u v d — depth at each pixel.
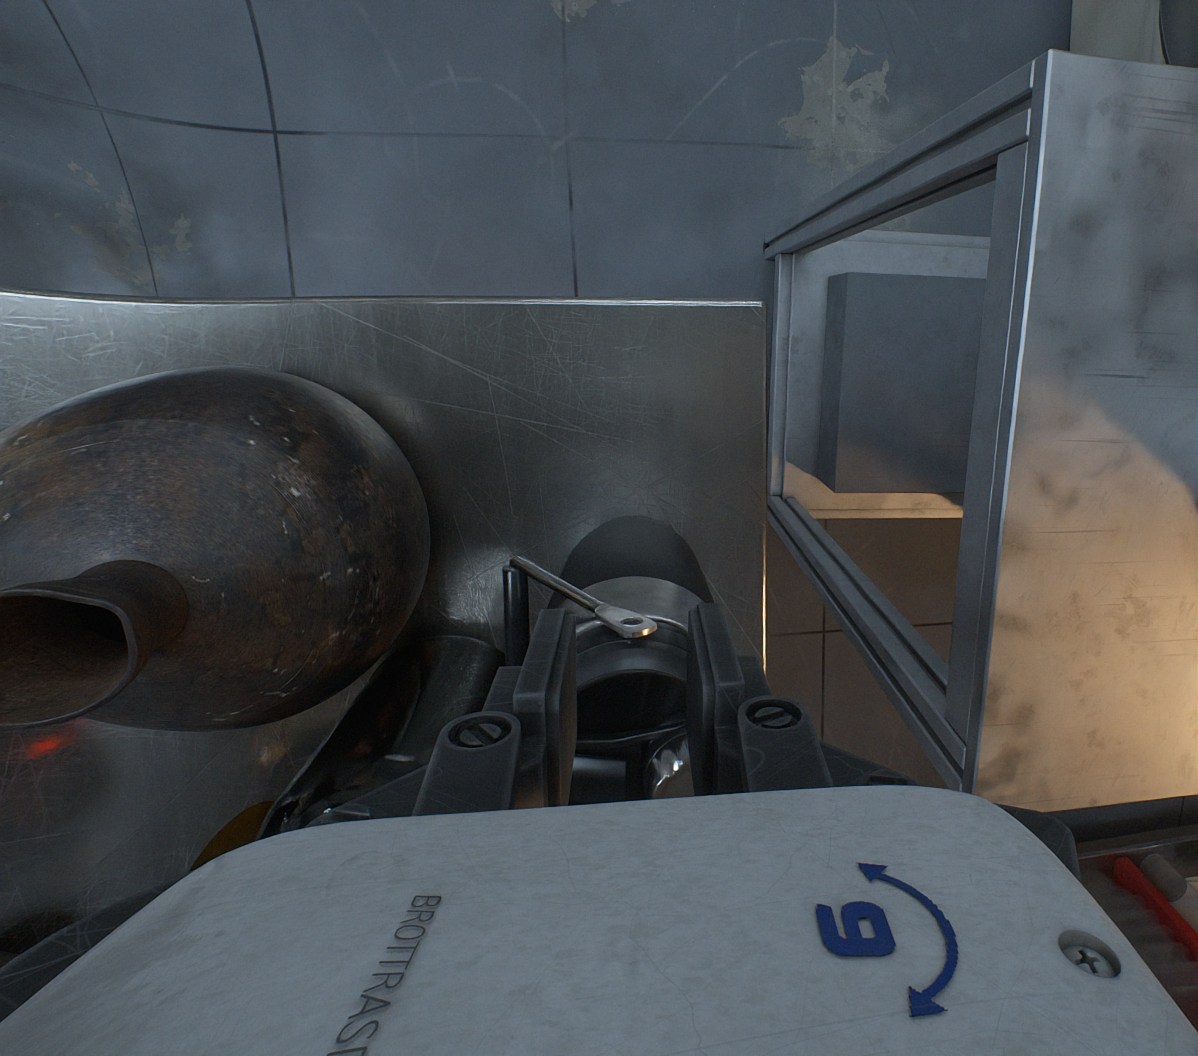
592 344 0.369
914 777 1.436
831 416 1.033
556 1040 0.053
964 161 0.462
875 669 0.629
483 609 0.388
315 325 0.346
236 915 0.068
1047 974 0.063
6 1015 0.081
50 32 0.980
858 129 1.165
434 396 0.362
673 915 0.067
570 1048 0.053
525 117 1.079
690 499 0.395
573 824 0.082
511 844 0.078
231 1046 0.056
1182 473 0.428
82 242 1.019
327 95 1.028
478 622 0.389
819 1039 0.054
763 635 0.419
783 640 1.327
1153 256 0.397
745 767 0.107
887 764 1.419
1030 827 0.107
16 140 0.994
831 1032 0.055
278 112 1.022
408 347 0.355
